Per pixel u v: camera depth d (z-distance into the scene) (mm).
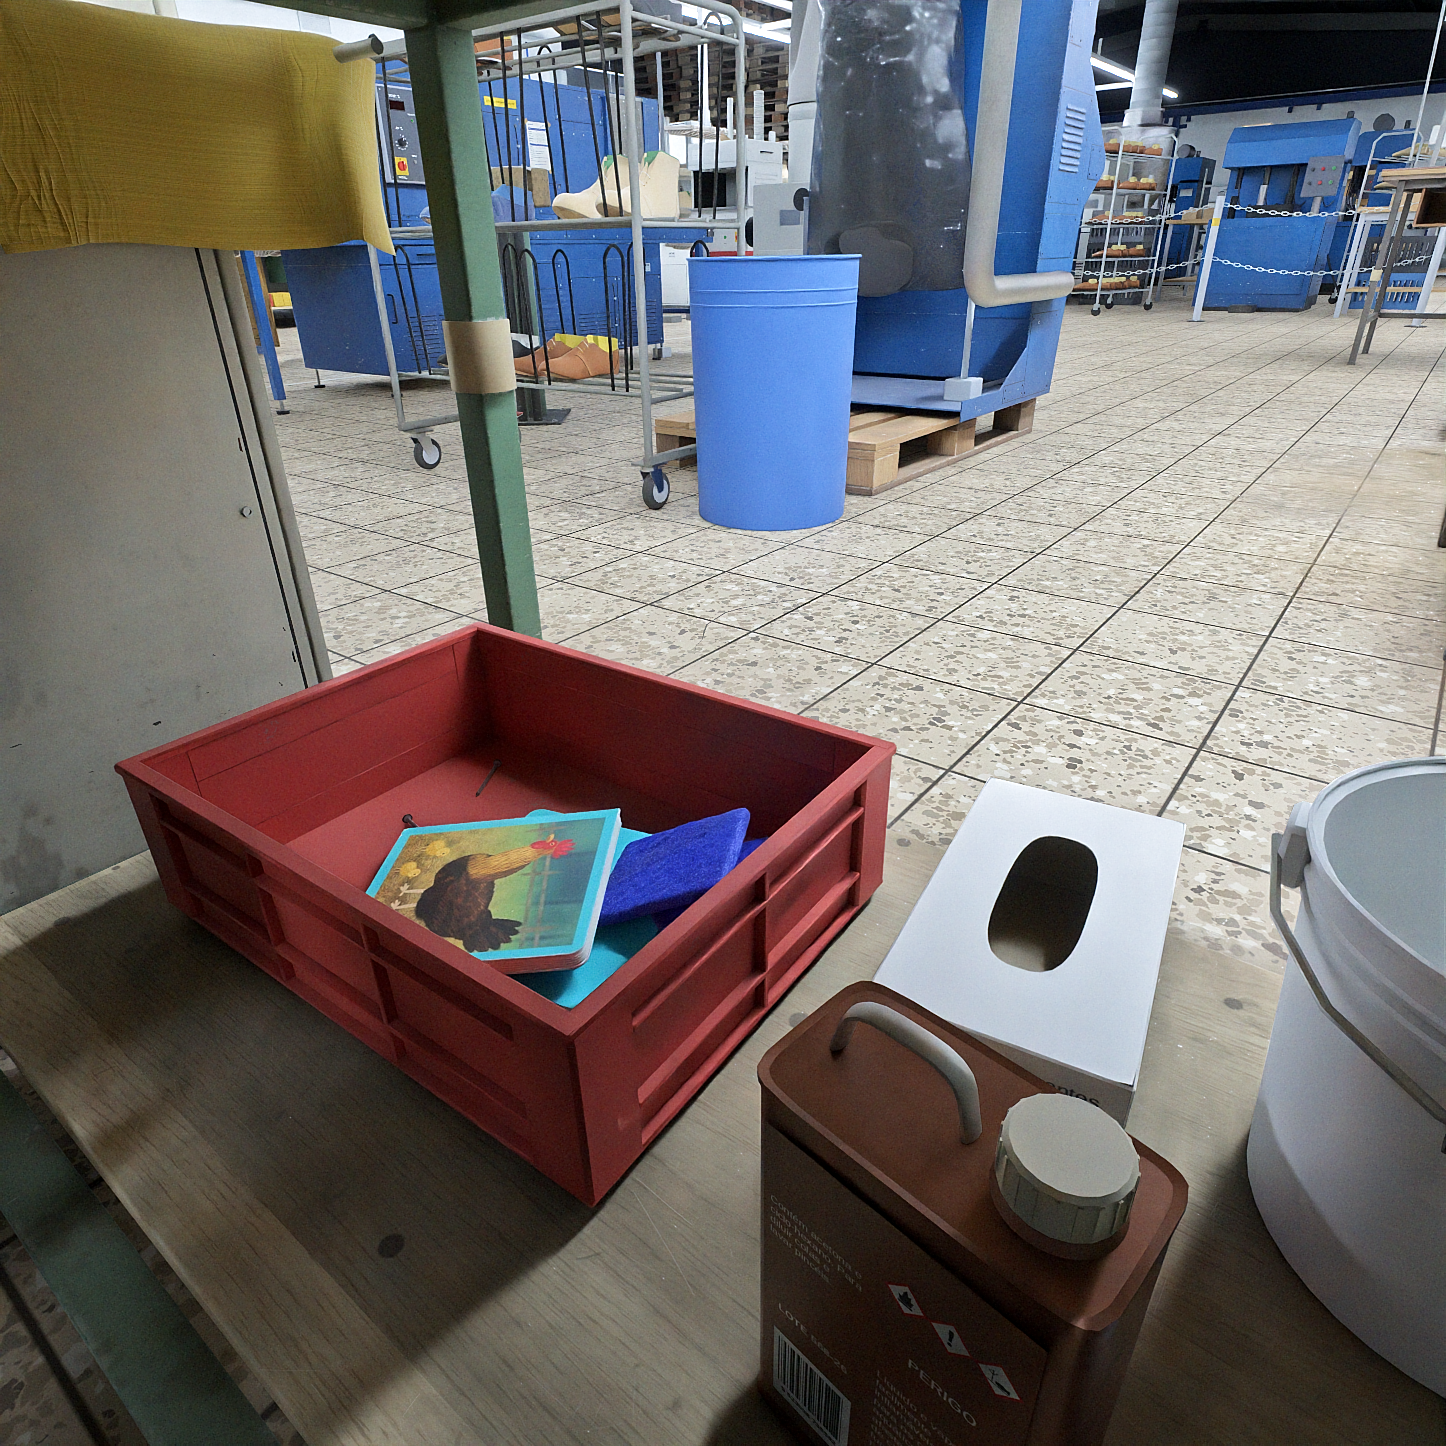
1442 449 2961
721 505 2251
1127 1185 224
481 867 597
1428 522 2201
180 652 815
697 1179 442
